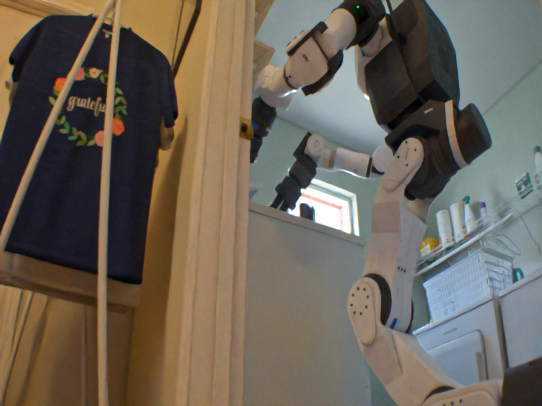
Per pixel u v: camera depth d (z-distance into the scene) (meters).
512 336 1.970
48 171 1.073
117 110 1.247
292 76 1.084
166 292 1.218
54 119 1.063
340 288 1.435
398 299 1.084
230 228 1.005
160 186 1.705
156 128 1.286
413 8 1.193
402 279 1.108
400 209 1.094
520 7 2.471
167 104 1.335
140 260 1.113
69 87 1.119
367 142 3.726
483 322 2.154
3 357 1.436
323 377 1.277
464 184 3.442
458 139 1.015
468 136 0.996
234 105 1.150
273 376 1.199
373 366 1.027
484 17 2.585
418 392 0.923
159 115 1.313
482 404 0.740
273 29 2.799
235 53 1.227
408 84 1.139
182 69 1.788
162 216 1.521
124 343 1.719
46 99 1.143
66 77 1.198
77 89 1.201
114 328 1.721
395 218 1.108
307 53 1.045
